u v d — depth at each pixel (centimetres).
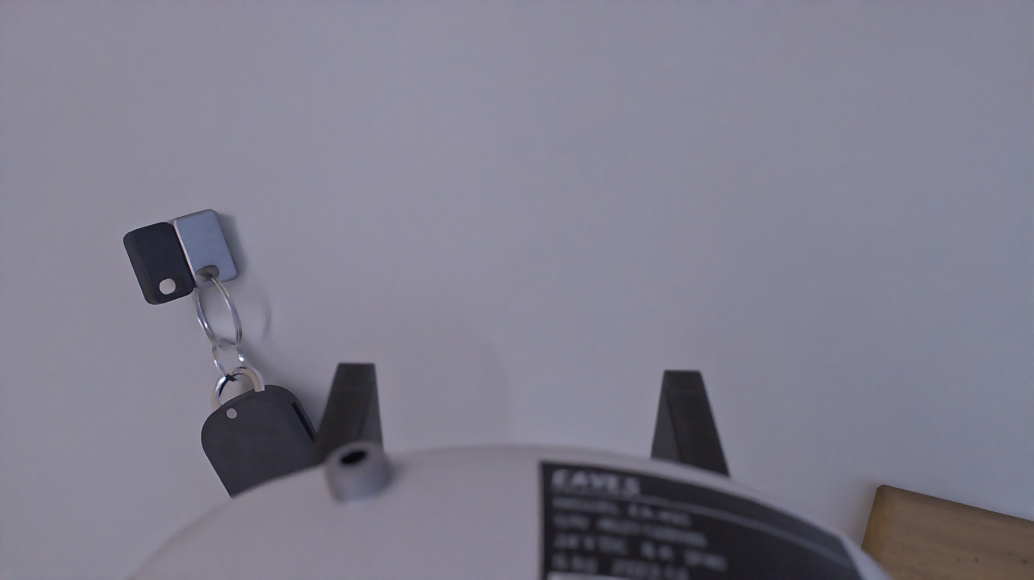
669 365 24.9
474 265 25.4
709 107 24.2
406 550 5.2
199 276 25.2
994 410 23.8
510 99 24.9
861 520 24.5
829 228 24.0
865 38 23.6
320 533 5.5
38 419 27.6
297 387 26.4
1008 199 23.4
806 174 24.0
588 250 24.9
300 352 26.3
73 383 27.3
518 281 25.3
